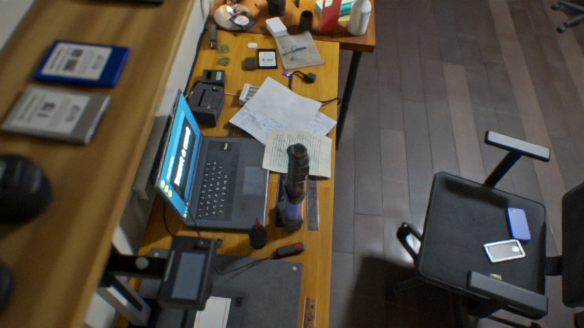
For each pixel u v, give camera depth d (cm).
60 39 56.6
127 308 83.1
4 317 37.2
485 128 240.0
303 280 108.9
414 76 259.3
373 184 214.3
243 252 112.0
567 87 263.1
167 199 101.7
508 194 162.6
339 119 204.2
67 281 39.3
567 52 281.6
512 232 150.4
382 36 278.0
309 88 146.2
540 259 148.1
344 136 230.0
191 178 118.3
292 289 105.6
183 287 63.3
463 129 238.5
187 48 142.5
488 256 146.2
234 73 147.7
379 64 263.1
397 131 234.5
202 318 99.2
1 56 54.2
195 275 64.4
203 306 63.8
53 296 38.4
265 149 128.5
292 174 92.1
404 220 204.3
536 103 253.6
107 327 99.1
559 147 236.0
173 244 66.9
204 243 67.0
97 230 42.2
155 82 53.6
